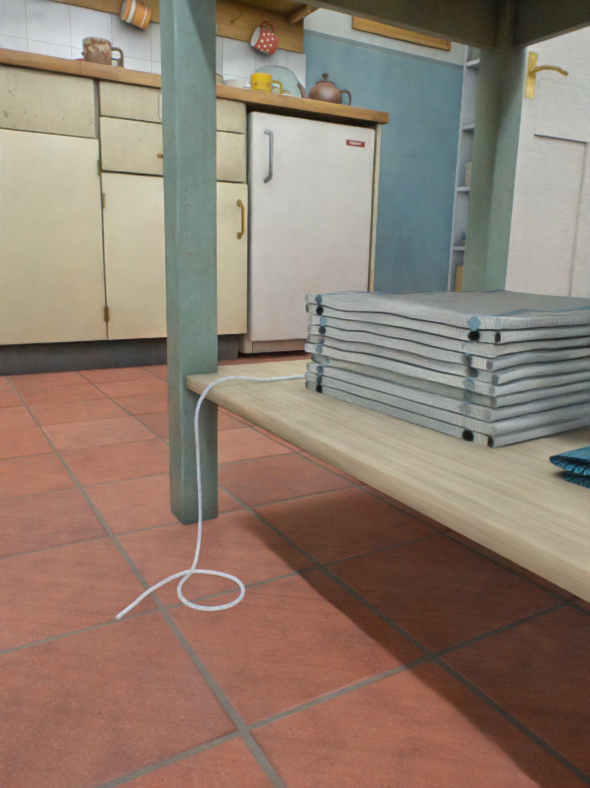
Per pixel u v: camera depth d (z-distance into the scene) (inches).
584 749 19.82
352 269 94.43
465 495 17.45
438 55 123.36
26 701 21.30
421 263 131.48
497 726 20.67
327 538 34.10
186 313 32.78
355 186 91.83
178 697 21.66
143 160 75.74
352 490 41.08
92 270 75.21
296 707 21.44
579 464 18.57
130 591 28.29
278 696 21.90
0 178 68.44
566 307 25.76
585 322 23.53
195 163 31.47
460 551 32.92
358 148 90.83
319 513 37.34
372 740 19.94
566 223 95.74
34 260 71.77
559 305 26.27
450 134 128.69
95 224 74.35
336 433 23.20
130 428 54.10
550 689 22.54
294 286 89.94
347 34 112.51
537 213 92.43
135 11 90.34
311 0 33.74
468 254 44.30
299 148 86.09
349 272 94.26
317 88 91.49
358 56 114.49
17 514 36.20
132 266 77.51
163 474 43.42
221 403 29.63
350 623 26.32
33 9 87.07
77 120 71.25
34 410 59.54
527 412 22.69
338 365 28.69
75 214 73.02
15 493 39.36
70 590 28.26
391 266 127.66
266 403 27.57
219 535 34.13
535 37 38.90
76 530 34.29
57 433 52.20
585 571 13.44
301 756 19.25
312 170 87.76
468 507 16.62
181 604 27.51
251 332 88.01
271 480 42.67
